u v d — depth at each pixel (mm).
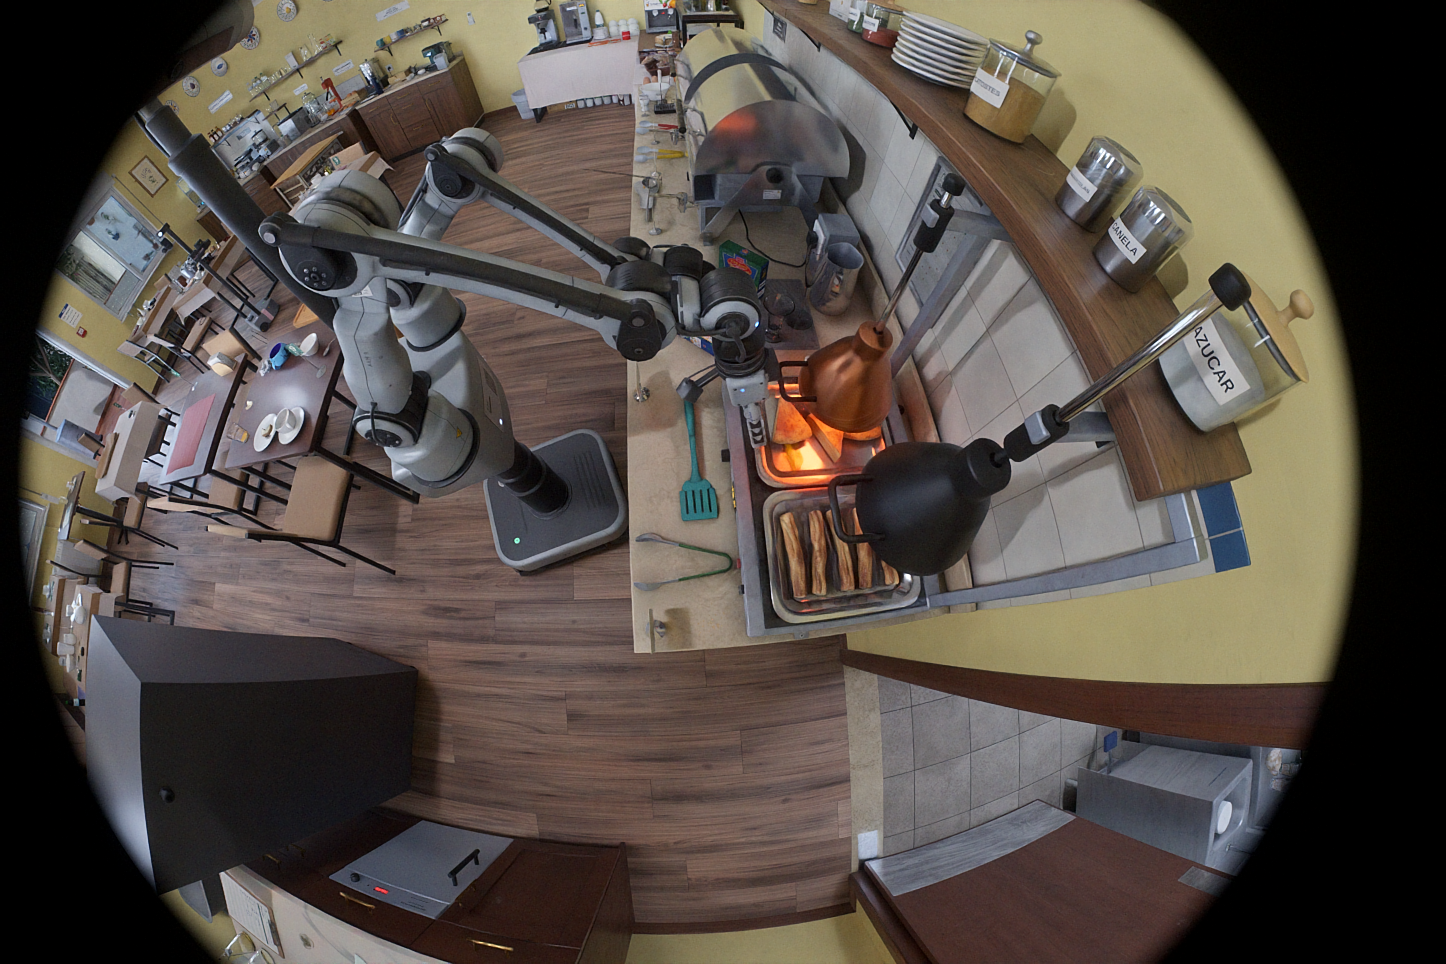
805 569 731
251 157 2437
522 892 864
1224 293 78
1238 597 177
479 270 265
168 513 1835
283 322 2395
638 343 394
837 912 1082
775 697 1482
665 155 1273
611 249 597
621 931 950
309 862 661
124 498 1391
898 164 730
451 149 386
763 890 1189
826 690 1481
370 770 1066
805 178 909
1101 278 232
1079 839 787
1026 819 1080
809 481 766
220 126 1843
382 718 1194
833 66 847
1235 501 187
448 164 378
